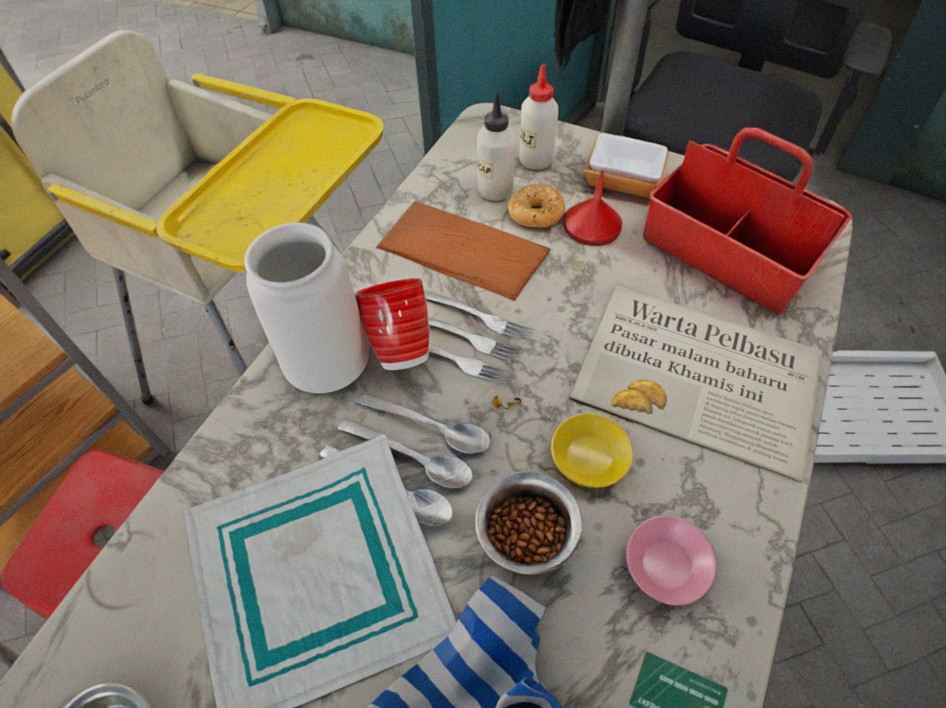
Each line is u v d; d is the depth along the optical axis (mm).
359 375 803
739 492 701
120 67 1135
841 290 875
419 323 751
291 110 1160
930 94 1861
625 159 1013
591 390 778
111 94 1140
